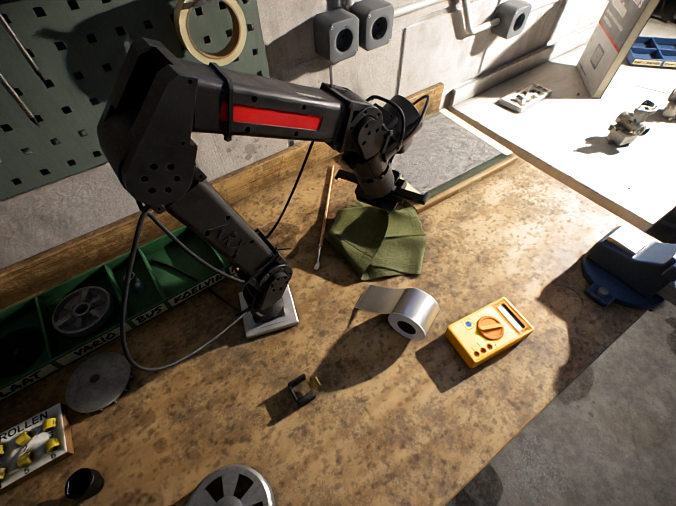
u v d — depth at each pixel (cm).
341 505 47.2
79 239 66.9
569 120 101.2
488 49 102.0
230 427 53.2
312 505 47.3
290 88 38.0
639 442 132.5
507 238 73.6
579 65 116.9
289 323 61.8
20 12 43.4
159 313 64.3
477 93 110.1
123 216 70.4
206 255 72.3
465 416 53.4
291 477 49.3
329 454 50.8
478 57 101.7
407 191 58.6
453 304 64.7
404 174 82.3
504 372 57.2
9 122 49.4
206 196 37.5
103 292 65.9
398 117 49.7
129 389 57.0
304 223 77.5
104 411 55.1
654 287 60.2
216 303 66.0
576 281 67.1
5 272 62.8
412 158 85.7
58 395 56.8
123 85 31.1
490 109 105.6
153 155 29.7
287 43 66.8
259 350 60.3
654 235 190.1
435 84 97.6
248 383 57.0
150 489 48.9
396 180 59.5
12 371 58.6
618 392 143.0
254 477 46.8
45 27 45.4
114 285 65.2
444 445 51.2
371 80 84.3
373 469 49.6
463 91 105.3
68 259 67.5
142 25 50.7
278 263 53.3
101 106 54.2
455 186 80.8
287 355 59.7
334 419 53.5
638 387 144.0
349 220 72.4
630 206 80.9
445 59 94.4
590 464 128.5
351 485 48.5
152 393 56.5
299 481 49.0
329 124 41.5
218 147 72.5
